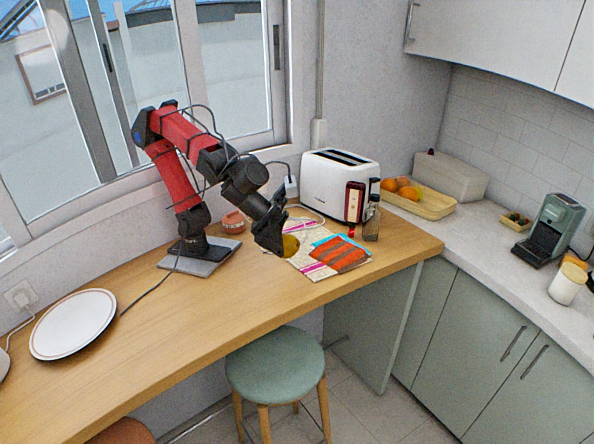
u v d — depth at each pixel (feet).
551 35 1.421
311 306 2.718
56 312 2.611
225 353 2.513
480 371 4.014
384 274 2.973
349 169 2.709
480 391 4.201
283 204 2.219
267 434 3.749
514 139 3.096
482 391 4.170
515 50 1.740
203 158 1.868
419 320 4.417
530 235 3.203
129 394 2.226
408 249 3.047
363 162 2.885
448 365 4.447
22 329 2.623
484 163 3.677
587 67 1.424
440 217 3.508
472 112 3.238
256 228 2.268
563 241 2.957
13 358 2.448
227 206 3.254
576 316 2.798
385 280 4.101
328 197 3.080
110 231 2.678
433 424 5.614
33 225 2.163
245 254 2.977
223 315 2.569
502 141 3.242
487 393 4.112
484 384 4.075
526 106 2.651
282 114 2.795
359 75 2.626
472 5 1.632
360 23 2.068
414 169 4.034
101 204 2.449
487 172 3.741
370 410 5.734
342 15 1.936
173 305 2.647
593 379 2.723
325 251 2.898
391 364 5.182
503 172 3.555
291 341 3.565
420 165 3.909
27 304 2.550
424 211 3.439
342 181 2.824
